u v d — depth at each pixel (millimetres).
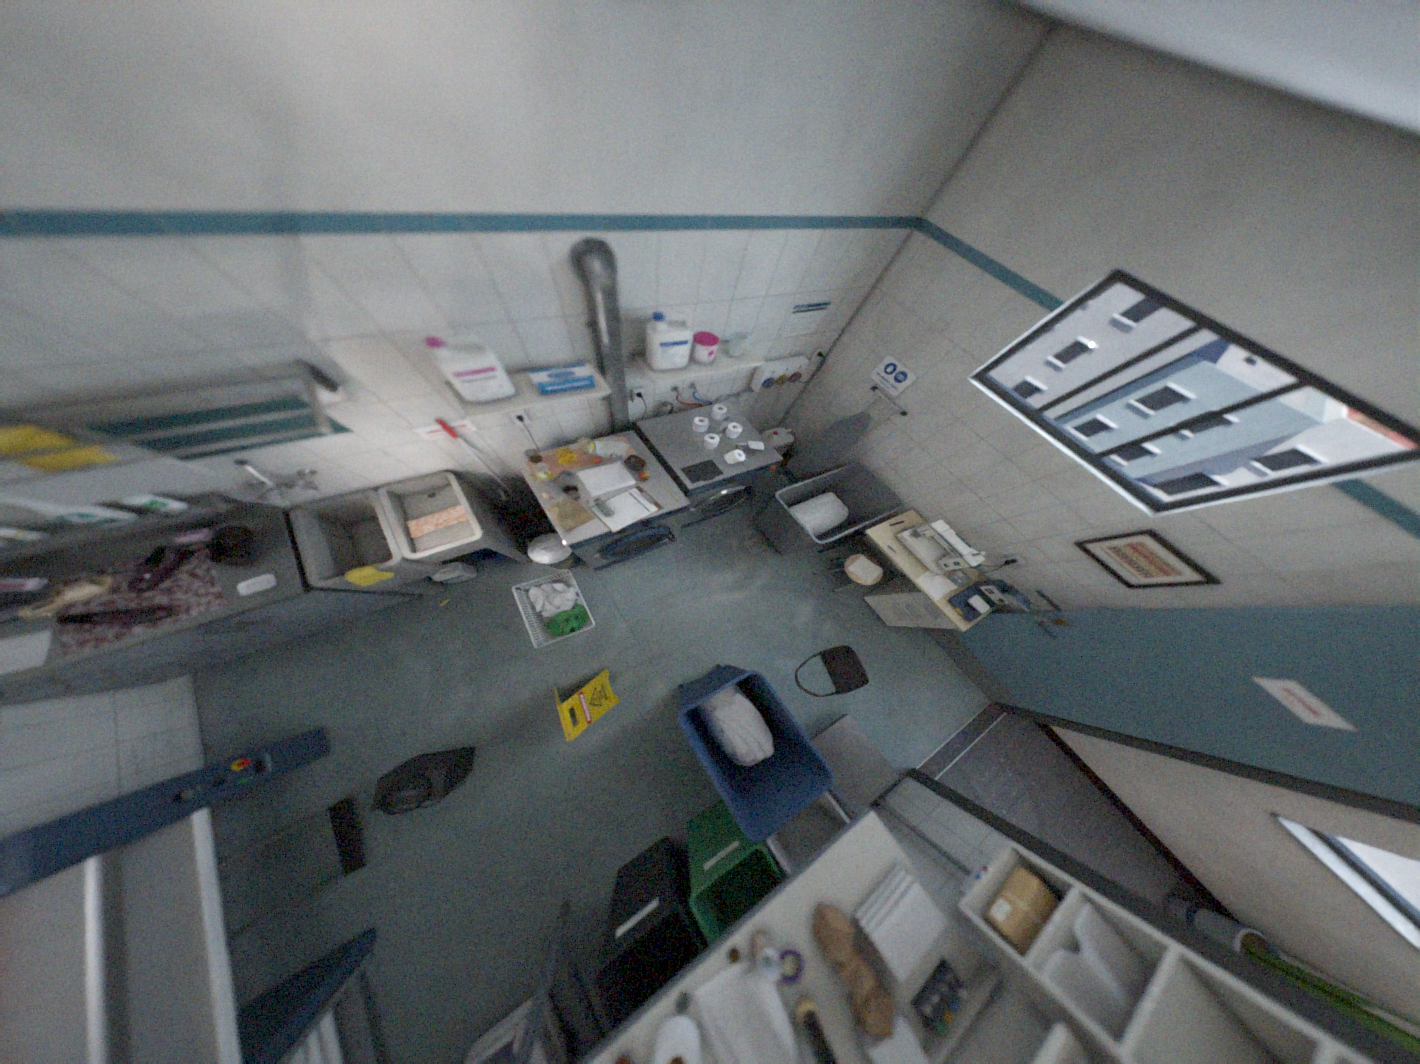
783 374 2176
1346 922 1609
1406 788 1130
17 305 709
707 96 853
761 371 2084
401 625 2122
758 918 1160
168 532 1388
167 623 1271
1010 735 2445
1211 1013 832
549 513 1599
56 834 993
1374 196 810
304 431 914
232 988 1384
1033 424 1611
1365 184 812
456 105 705
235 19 538
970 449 1879
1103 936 1031
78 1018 852
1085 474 1528
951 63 1009
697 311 1491
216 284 801
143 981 1046
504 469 1997
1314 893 1653
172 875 1153
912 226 1553
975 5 906
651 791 1936
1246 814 1713
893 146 1170
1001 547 2030
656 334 1345
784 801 1540
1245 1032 825
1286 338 988
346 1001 1358
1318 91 634
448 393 1349
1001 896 1184
